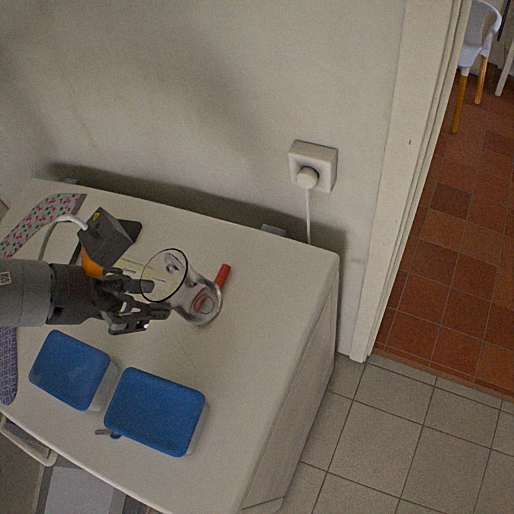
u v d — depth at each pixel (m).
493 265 1.785
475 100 2.185
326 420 1.553
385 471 1.483
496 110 2.197
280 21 0.432
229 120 0.656
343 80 0.505
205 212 0.995
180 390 0.646
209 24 0.457
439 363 1.626
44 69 0.588
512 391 1.581
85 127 0.779
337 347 1.598
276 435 0.792
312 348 0.869
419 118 0.510
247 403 0.708
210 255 0.814
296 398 0.888
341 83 0.512
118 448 0.680
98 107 0.700
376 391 1.590
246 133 0.677
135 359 0.738
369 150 0.620
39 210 0.882
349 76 0.495
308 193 0.700
